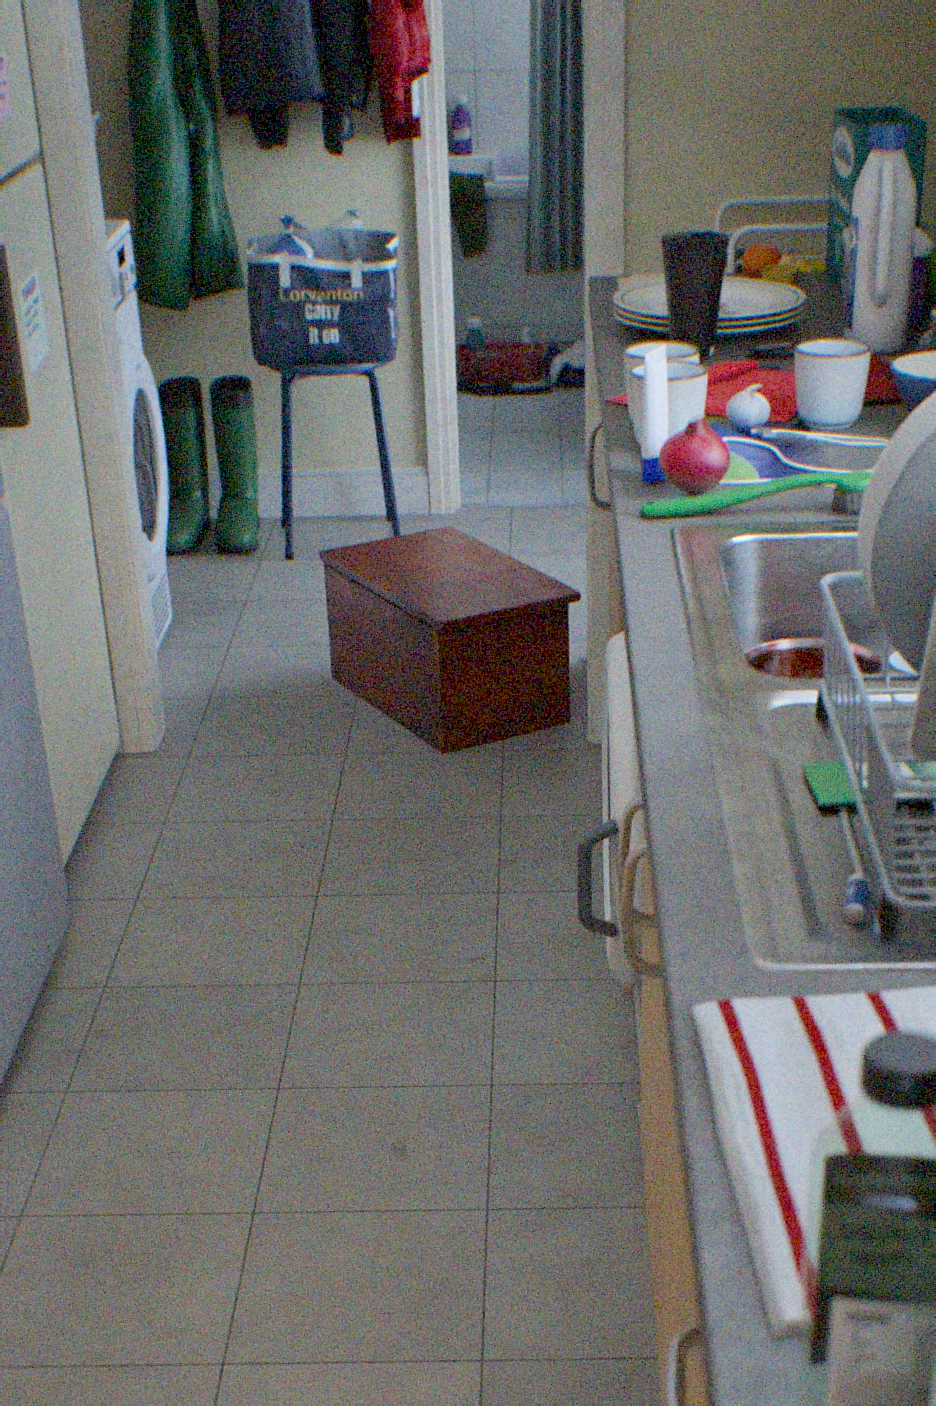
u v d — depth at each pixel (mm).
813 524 2077
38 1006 3135
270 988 3166
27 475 3216
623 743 2410
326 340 4730
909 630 1532
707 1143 1128
